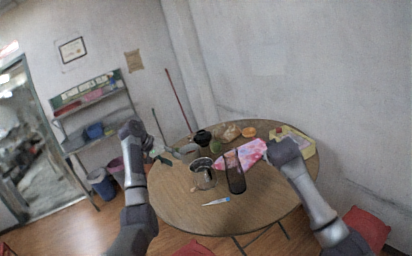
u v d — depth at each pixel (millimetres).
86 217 1756
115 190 2200
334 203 1005
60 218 1759
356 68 625
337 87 759
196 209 712
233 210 659
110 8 1791
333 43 677
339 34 627
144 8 2006
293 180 371
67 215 1812
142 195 457
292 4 758
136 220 390
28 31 1303
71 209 1926
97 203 1992
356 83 654
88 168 2104
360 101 666
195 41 1715
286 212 572
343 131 812
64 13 1504
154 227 408
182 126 2691
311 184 347
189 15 1612
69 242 1372
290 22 830
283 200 628
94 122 2046
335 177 950
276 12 870
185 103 2632
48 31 1461
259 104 1373
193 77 1845
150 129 2455
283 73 1045
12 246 1143
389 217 597
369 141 677
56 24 1493
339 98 771
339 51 668
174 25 1709
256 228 554
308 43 800
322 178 1056
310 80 893
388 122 554
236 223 597
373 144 658
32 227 1565
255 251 1085
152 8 2057
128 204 440
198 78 1828
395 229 548
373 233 511
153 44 2202
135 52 2112
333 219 286
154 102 2400
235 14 1149
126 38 2008
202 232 595
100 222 1660
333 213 294
